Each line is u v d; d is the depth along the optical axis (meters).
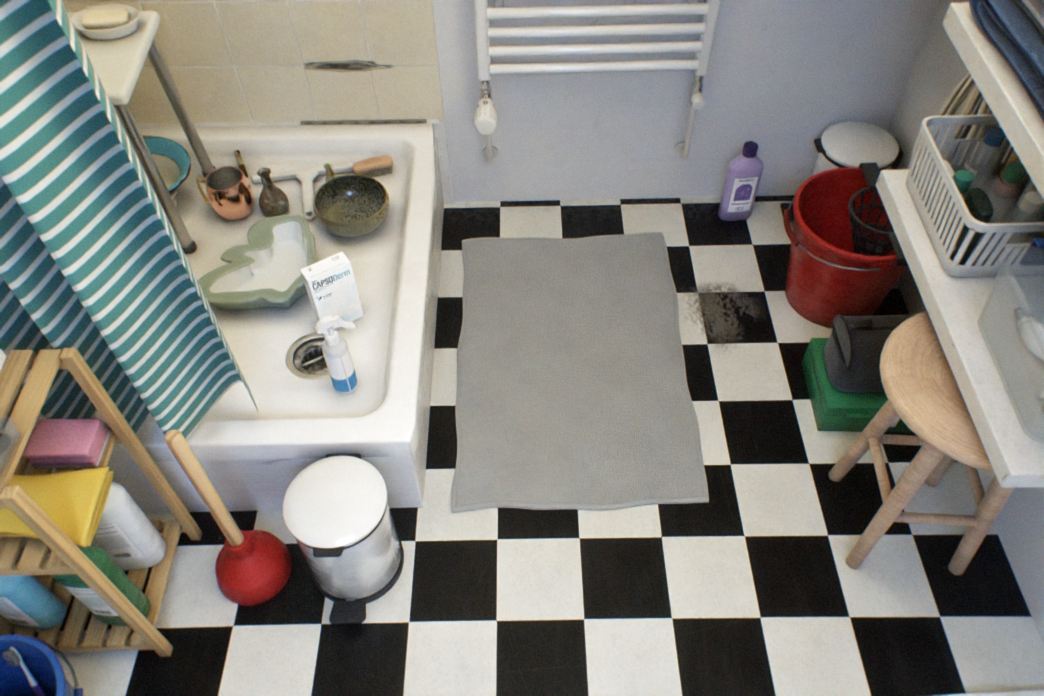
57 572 1.212
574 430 1.748
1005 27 1.126
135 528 1.430
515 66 1.809
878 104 1.988
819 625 1.497
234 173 1.847
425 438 1.708
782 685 1.435
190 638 1.501
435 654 1.475
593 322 1.930
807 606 1.519
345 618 1.478
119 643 1.440
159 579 1.509
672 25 1.741
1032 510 1.492
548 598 1.534
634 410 1.777
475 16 1.733
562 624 1.504
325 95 1.938
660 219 2.152
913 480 1.348
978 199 1.241
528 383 1.825
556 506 1.640
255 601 1.528
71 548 1.168
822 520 1.623
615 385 1.818
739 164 2.011
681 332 1.918
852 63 1.903
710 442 1.735
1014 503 1.545
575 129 2.031
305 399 1.554
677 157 2.100
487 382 1.829
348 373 1.517
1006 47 1.112
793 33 1.843
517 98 1.962
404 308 1.630
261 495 1.607
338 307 1.623
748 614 1.511
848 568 1.562
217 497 1.359
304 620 1.517
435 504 1.656
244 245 1.723
